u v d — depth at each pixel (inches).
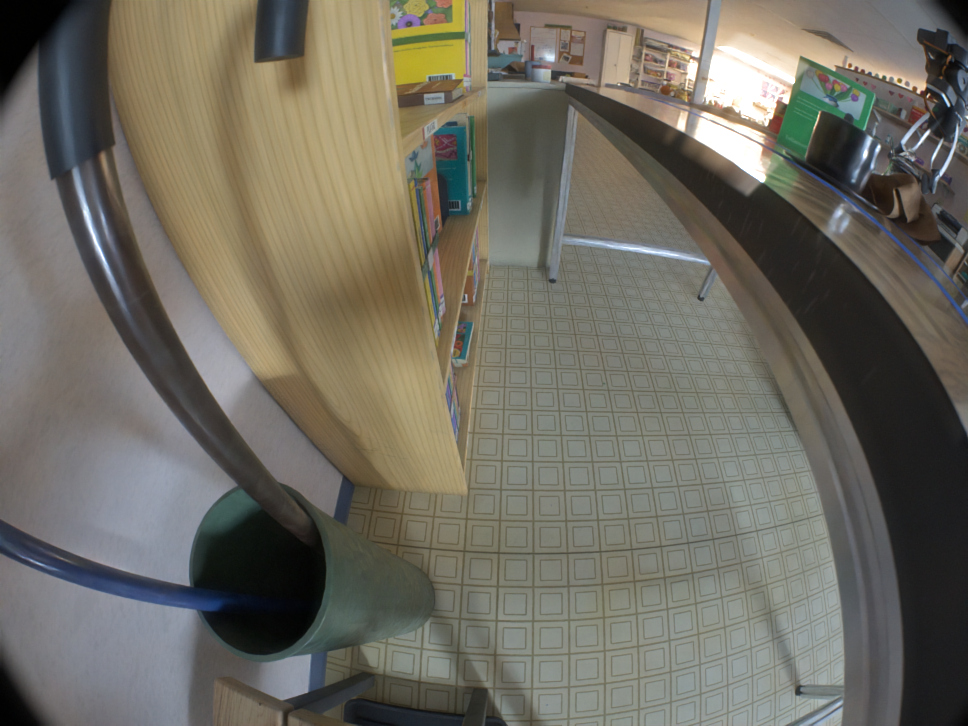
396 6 14.78
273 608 9.95
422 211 14.61
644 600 23.90
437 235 18.01
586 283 50.98
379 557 14.50
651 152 8.73
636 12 124.71
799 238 3.41
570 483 31.11
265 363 15.25
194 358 11.57
